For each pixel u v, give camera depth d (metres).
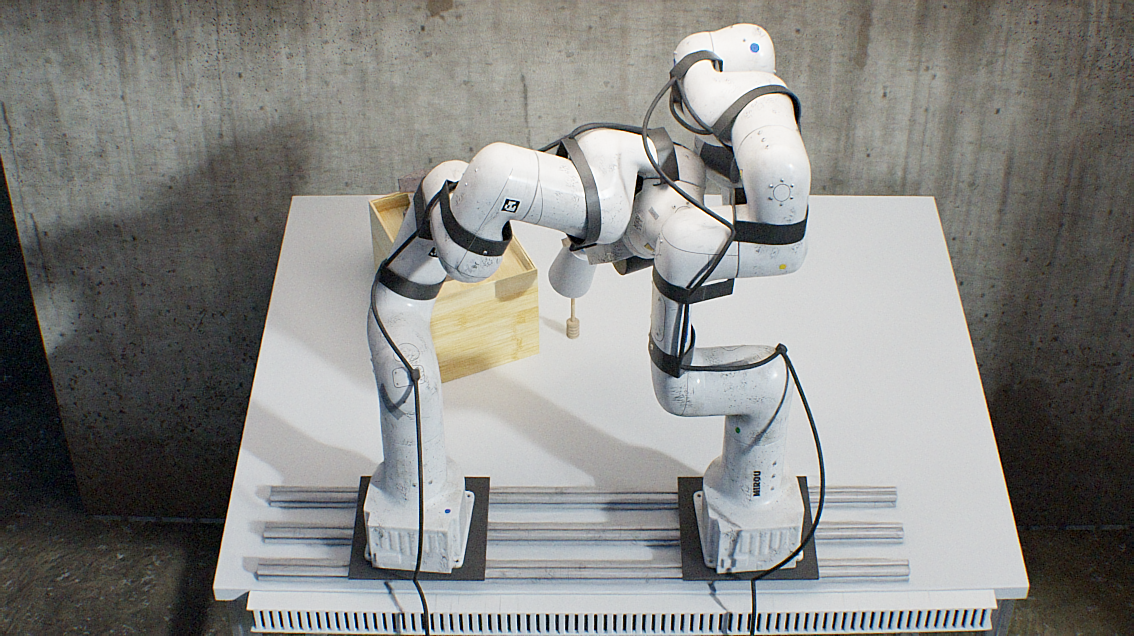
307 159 2.882
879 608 2.185
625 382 2.507
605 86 2.784
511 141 2.853
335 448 2.408
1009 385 3.154
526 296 2.480
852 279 2.682
